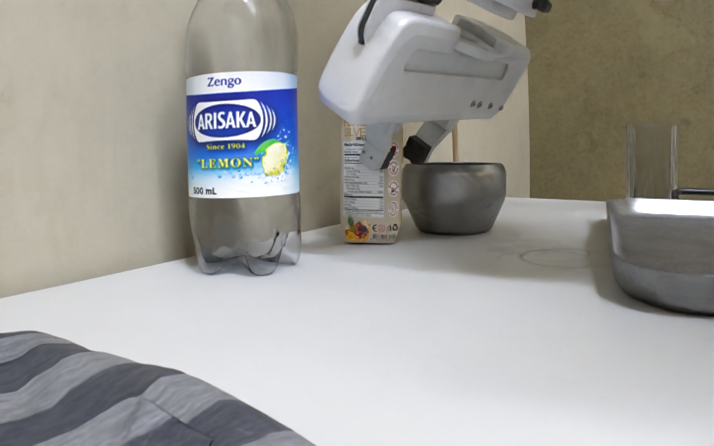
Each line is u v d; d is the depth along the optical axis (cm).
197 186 32.6
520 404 15.5
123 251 36.0
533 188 116.9
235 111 31.3
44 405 13.8
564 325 22.3
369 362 19.5
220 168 31.7
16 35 27.8
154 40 36.9
